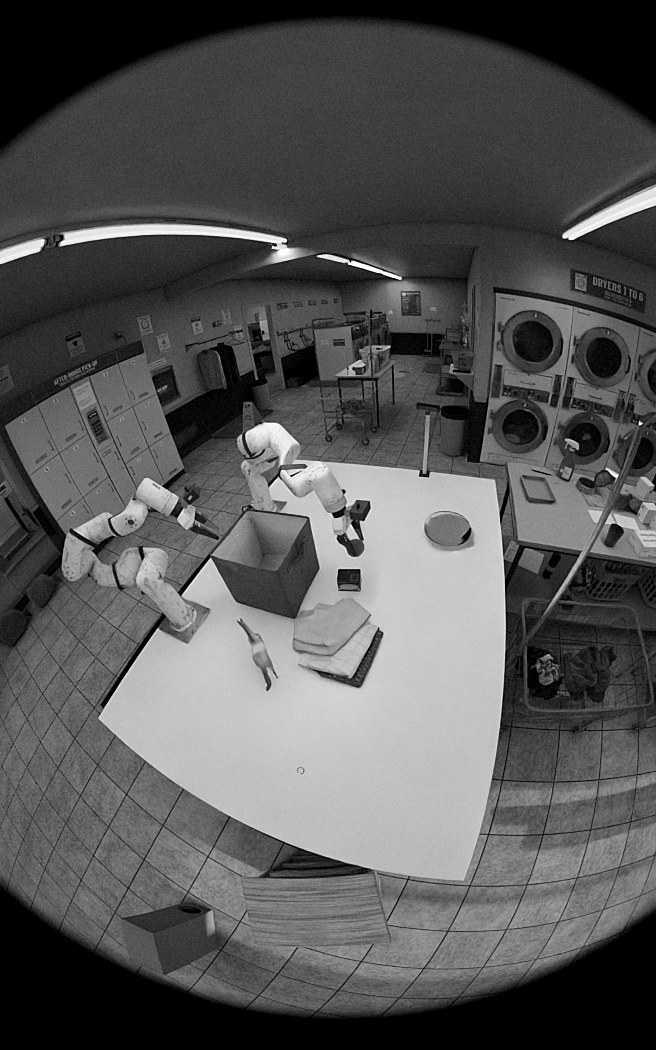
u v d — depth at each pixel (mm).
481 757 624
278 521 1146
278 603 1022
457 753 648
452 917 441
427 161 753
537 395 2605
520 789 972
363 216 1764
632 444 454
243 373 5234
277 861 809
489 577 1124
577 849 546
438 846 438
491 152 540
